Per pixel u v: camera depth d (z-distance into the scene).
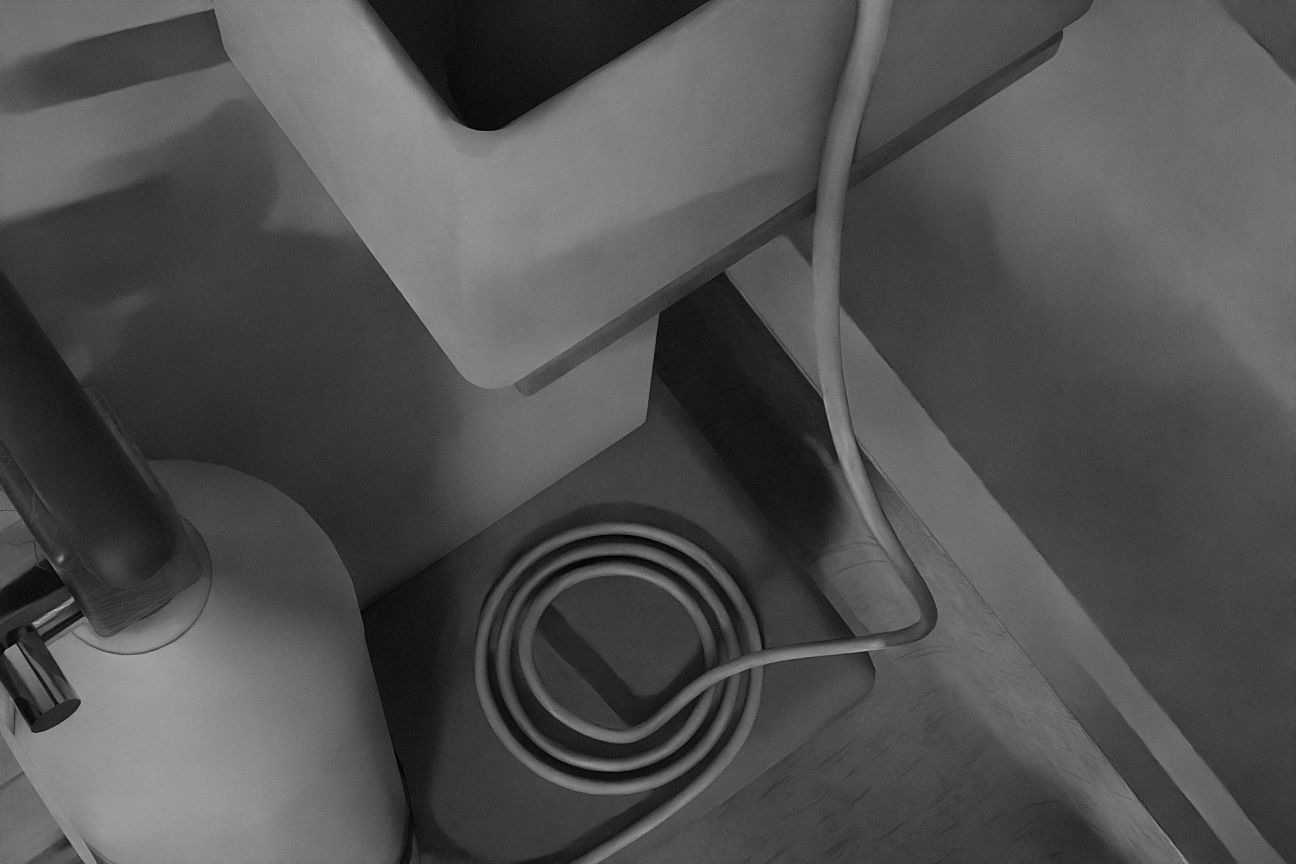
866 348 0.971
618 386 0.917
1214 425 0.739
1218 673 0.846
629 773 0.931
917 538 1.046
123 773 0.557
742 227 0.448
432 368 0.771
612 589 0.959
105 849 0.620
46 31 0.474
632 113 0.368
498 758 0.931
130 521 0.422
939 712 1.103
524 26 0.429
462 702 0.938
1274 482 0.726
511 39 0.433
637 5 0.417
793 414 1.100
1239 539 0.770
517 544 0.964
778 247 0.994
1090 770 1.020
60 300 0.571
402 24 0.465
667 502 0.974
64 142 0.513
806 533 1.132
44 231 0.539
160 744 0.551
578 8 0.420
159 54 0.508
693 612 0.951
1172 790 0.952
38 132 0.503
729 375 1.146
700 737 0.938
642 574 0.956
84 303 0.580
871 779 1.090
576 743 0.935
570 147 0.364
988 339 0.856
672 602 0.958
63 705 0.473
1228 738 0.872
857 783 1.089
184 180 0.561
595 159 0.374
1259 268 0.661
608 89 0.355
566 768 0.931
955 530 1.002
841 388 0.556
